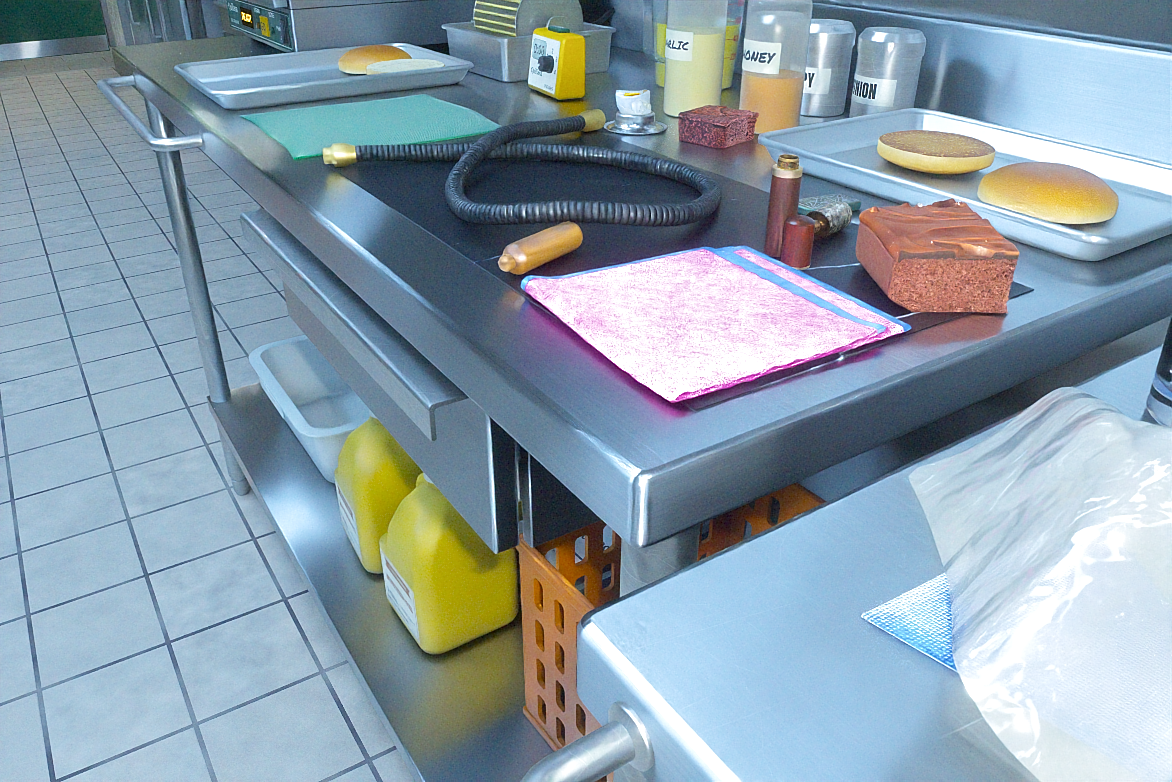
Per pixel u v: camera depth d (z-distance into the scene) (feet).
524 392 1.420
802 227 1.797
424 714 3.580
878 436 1.471
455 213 2.102
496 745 3.449
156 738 4.380
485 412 1.588
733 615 1.011
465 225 2.088
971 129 2.768
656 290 1.685
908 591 1.037
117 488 6.255
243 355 8.075
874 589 1.048
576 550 4.115
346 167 2.540
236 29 4.856
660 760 0.912
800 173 1.823
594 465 1.281
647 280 1.729
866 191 2.316
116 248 10.563
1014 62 2.835
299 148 2.732
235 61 3.822
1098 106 2.649
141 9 18.367
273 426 5.525
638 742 0.921
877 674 0.932
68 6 21.138
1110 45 2.581
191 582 5.395
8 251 10.506
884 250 1.674
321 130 2.949
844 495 1.217
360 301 2.133
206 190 12.645
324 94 3.386
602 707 1.001
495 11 4.014
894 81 2.889
